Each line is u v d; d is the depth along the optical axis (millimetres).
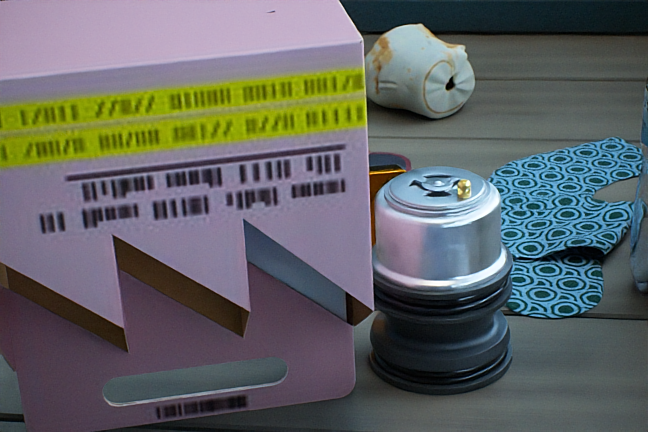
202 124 696
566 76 1335
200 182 709
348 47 693
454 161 1168
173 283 804
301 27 716
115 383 884
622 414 826
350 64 697
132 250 791
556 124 1231
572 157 1158
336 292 826
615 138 1189
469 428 820
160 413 839
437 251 818
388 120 1259
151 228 715
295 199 723
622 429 812
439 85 1232
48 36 723
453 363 846
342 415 839
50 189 697
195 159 703
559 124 1231
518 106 1274
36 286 790
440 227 812
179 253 724
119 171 699
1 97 673
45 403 822
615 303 944
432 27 1456
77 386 821
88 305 727
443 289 825
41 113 680
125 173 700
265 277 812
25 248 708
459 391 853
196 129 696
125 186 703
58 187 697
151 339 816
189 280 805
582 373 868
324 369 846
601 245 989
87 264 717
